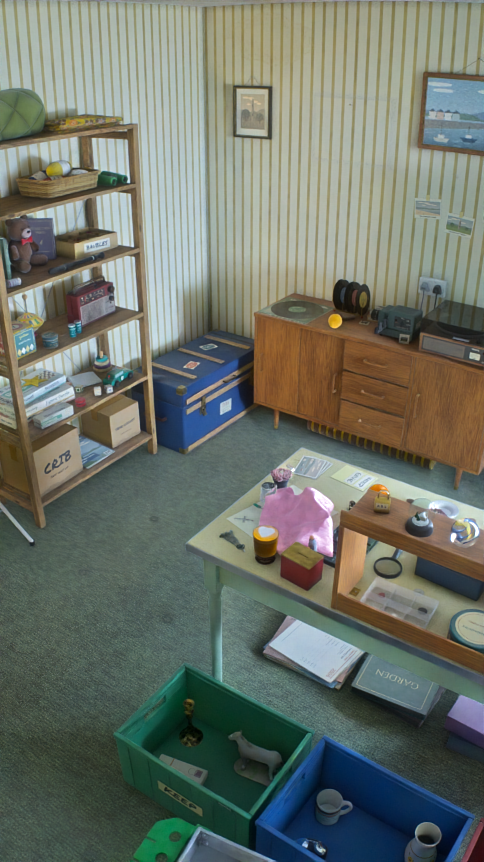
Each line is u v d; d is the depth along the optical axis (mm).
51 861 1926
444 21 2991
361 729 2359
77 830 2022
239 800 2113
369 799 2021
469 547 1605
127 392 4207
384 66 3262
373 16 3173
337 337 3627
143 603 2930
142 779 2089
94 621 2835
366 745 2299
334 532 2128
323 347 3707
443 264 3550
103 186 3157
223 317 4598
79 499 3595
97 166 3453
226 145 4010
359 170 3597
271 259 4179
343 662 2587
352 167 3612
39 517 3344
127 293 3942
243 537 2129
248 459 3924
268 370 3986
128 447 3795
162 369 3977
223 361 4050
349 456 3943
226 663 2640
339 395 3778
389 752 2270
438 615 1823
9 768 2212
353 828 2016
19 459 3316
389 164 3484
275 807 1850
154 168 3800
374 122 3428
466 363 3269
